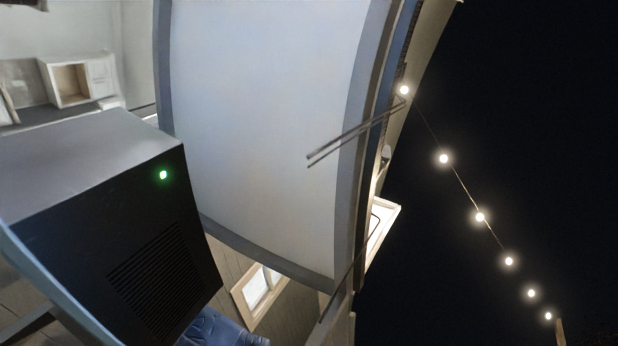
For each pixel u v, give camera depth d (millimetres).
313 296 3152
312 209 735
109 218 147
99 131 166
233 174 676
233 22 464
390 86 568
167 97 512
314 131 622
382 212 1428
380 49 509
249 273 1548
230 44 490
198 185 695
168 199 261
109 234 147
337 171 622
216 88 542
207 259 378
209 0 418
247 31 482
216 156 643
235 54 506
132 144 201
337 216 686
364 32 478
